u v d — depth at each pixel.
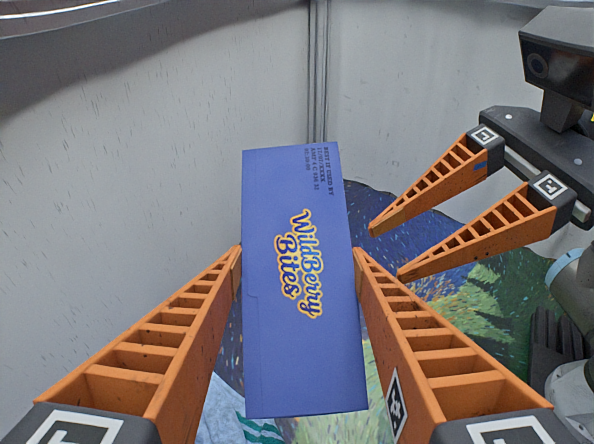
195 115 0.548
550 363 0.507
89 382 0.074
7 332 0.345
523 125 0.242
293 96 0.814
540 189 0.204
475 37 0.612
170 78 0.476
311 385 0.147
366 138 0.905
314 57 0.797
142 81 0.434
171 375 0.076
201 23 0.482
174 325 0.108
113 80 0.391
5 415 0.375
